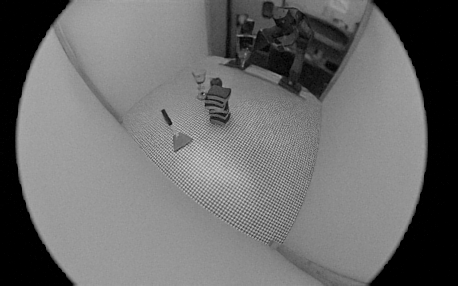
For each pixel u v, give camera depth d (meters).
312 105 0.700
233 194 0.442
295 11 0.215
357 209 0.132
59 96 0.057
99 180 0.074
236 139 0.562
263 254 0.194
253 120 0.618
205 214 0.322
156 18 0.422
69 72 0.123
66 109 0.071
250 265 0.113
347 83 0.373
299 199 0.415
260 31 0.327
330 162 0.361
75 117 0.092
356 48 0.254
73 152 0.056
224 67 0.907
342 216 0.168
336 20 0.556
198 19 0.657
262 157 0.517
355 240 0.083
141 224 0.078
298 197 0.419
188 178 0.473
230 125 0.602
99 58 0.315
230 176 0.478
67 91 0.088
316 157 0.503
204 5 0.575
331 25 0.704
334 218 0.191
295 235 0.300
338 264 0.076
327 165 0.373
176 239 0.096
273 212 0.399
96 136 0.138
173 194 0.287
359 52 0.232
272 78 0.837
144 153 0.526
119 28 0.296
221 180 0.470
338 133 0.377
